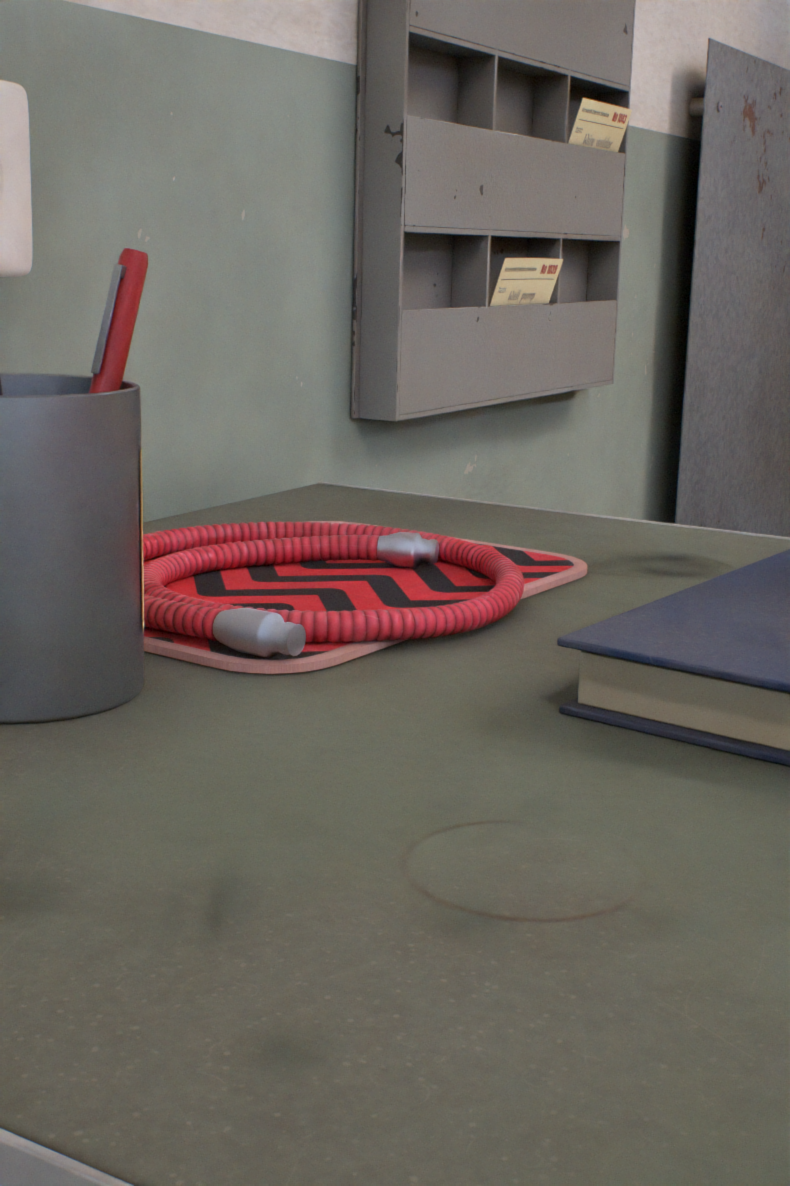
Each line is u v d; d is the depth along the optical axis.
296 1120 0.252
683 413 1.511
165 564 0.614
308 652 0.526
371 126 0.967
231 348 0.885
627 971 0.307
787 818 0.392
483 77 1.058
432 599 0.610
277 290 0.917
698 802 0.402
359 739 0.446
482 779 0.415
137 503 0.470
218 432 0.885
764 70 1.585
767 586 0.552
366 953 0.312
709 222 1.499
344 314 0.987
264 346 0.913
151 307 0.816
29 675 0.449
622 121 1.252
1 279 0.718
